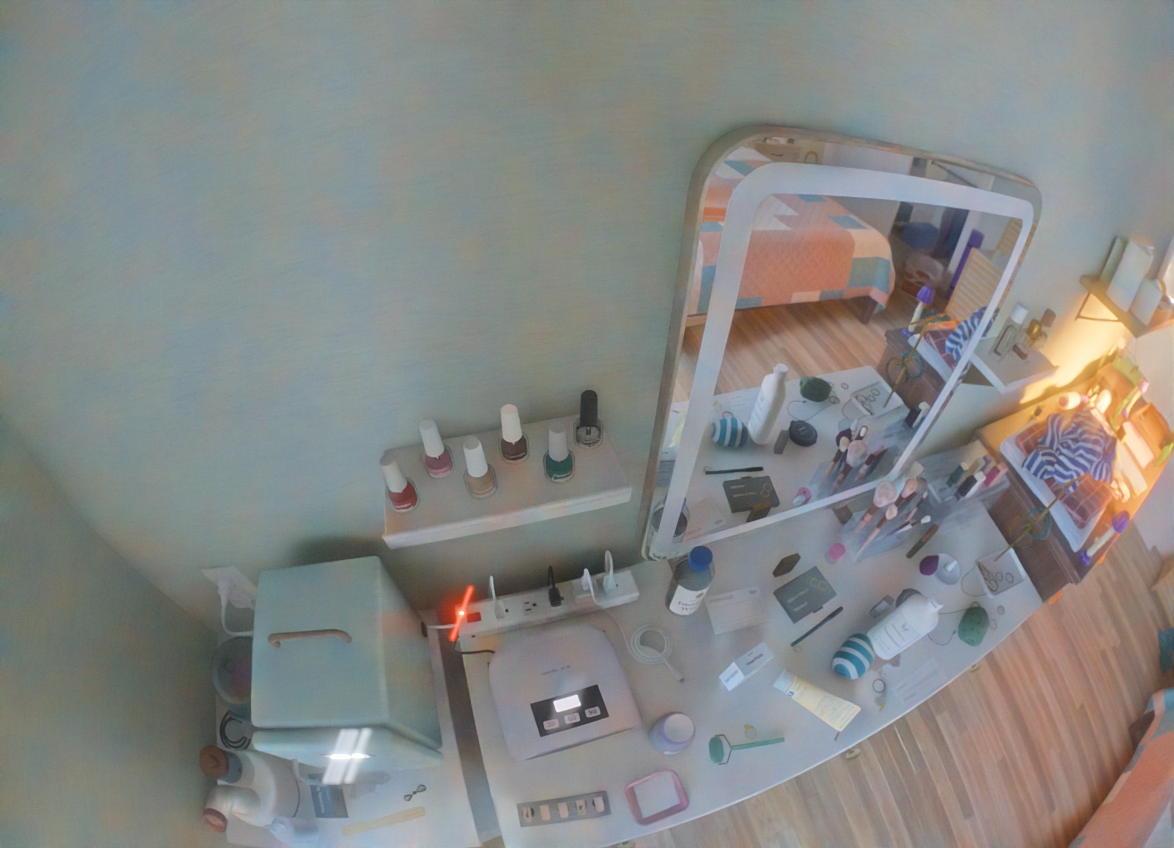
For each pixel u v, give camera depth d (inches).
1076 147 17.75
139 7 5.91
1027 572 32.57
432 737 23.00
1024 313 24.02
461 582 31.62
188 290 13.14
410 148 12.84
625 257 17.77
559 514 19.57
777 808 42.20
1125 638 46.01
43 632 11.51
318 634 18.66
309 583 21.54
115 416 14.95
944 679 26.41
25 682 8.56
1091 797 27.68
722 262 15.86
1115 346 44.72
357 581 21.89
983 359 27.20
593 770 24.34
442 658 29.24
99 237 10.23
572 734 23.03
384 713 17.57
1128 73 12.54
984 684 48.90
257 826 18.63
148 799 13.50
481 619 29.92
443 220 14.85
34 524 13.18
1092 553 26.15
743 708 26.87
